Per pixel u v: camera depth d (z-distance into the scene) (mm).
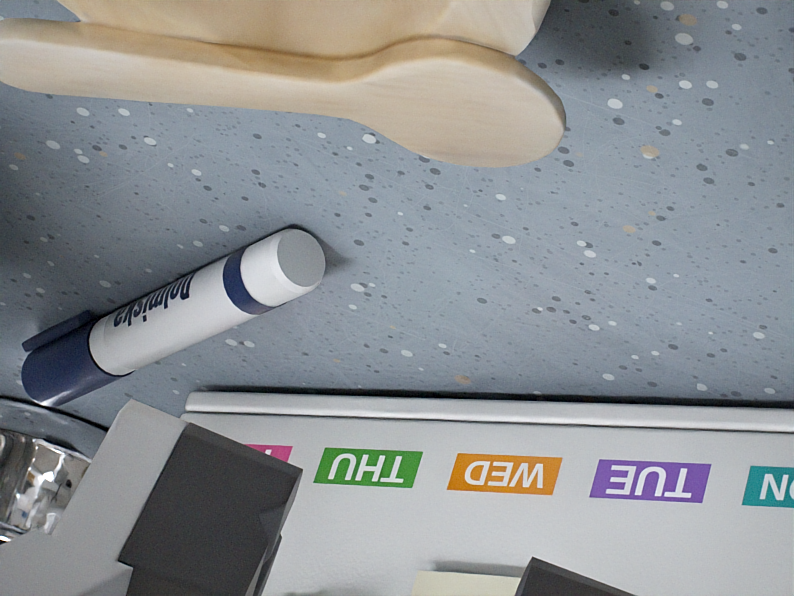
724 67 464
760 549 544
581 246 536
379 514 596
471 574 570
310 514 605
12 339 662
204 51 449
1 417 690
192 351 637
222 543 168
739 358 558
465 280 563
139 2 447
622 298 550
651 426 579
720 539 550
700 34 458
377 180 536
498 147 445
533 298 561
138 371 657
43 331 645
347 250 567
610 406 586
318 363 622
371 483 603
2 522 683
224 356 634
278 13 449
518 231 538
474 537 580
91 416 692
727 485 558
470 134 444
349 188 543
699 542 552
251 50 449
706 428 572
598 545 563
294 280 557
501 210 532
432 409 609
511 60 427
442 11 424
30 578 160
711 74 467
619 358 574
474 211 536
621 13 459
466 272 560
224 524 169
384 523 594
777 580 537
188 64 449
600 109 488
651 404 589
